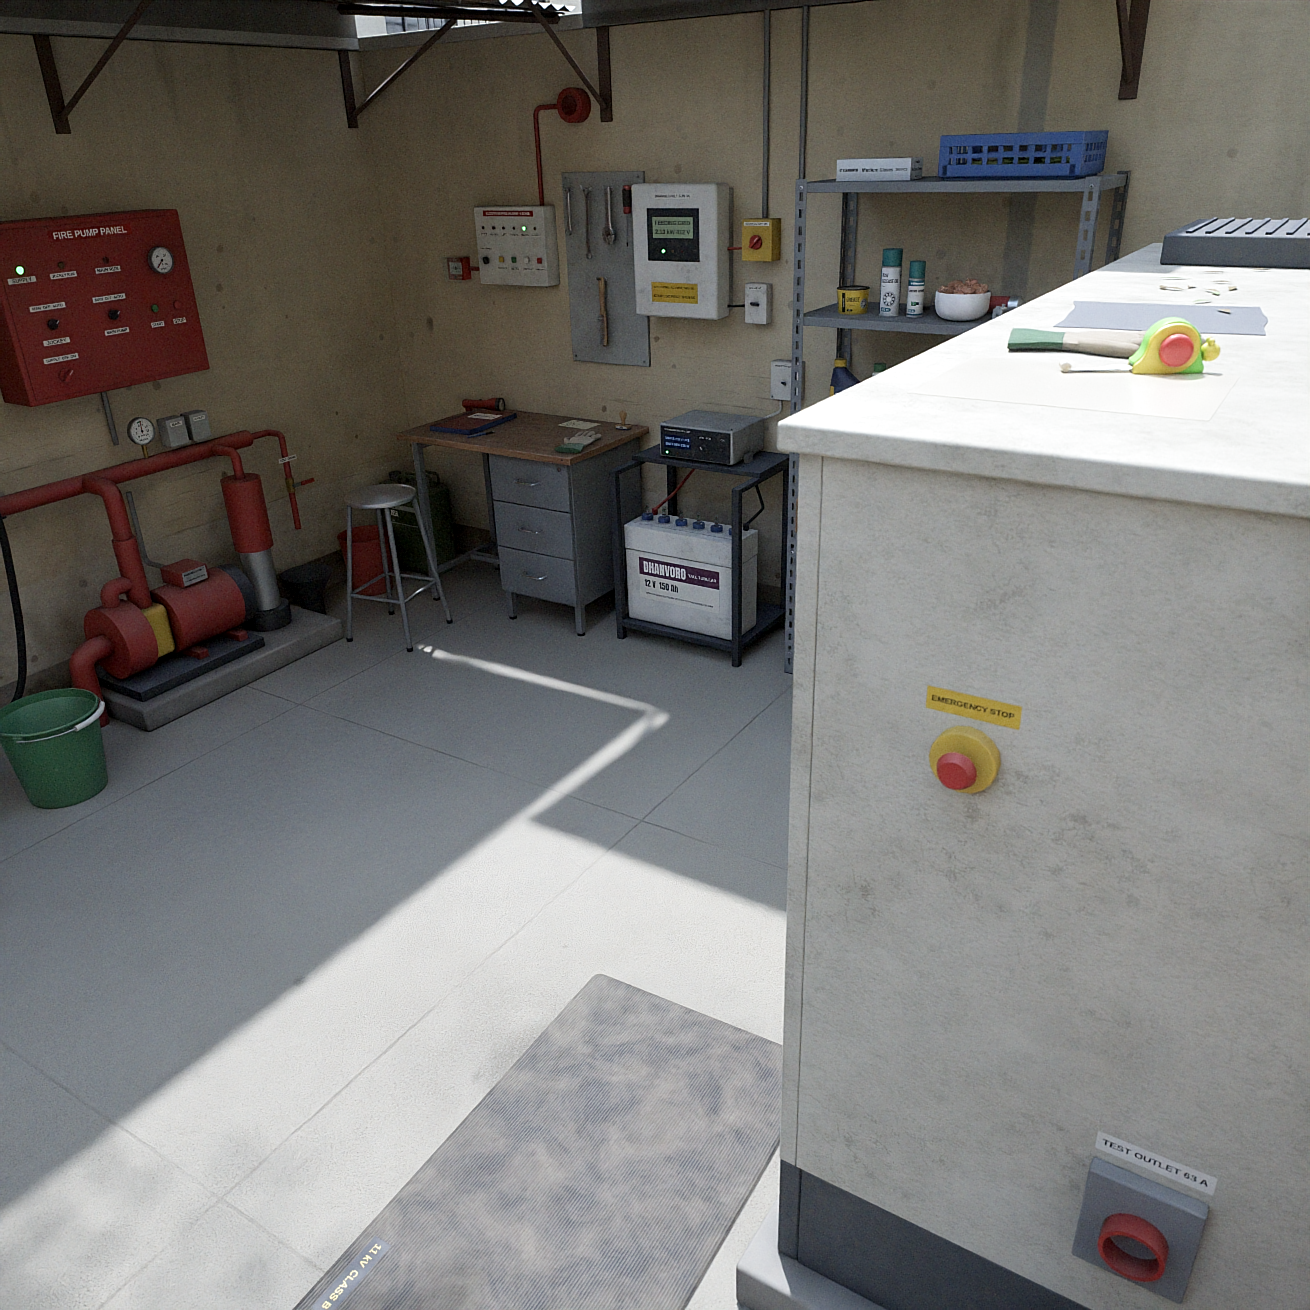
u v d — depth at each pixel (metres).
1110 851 1.222
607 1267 1.937
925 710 1.282
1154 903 1.217
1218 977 1.210
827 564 1.277
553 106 4.108
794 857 1.483
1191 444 1.079
